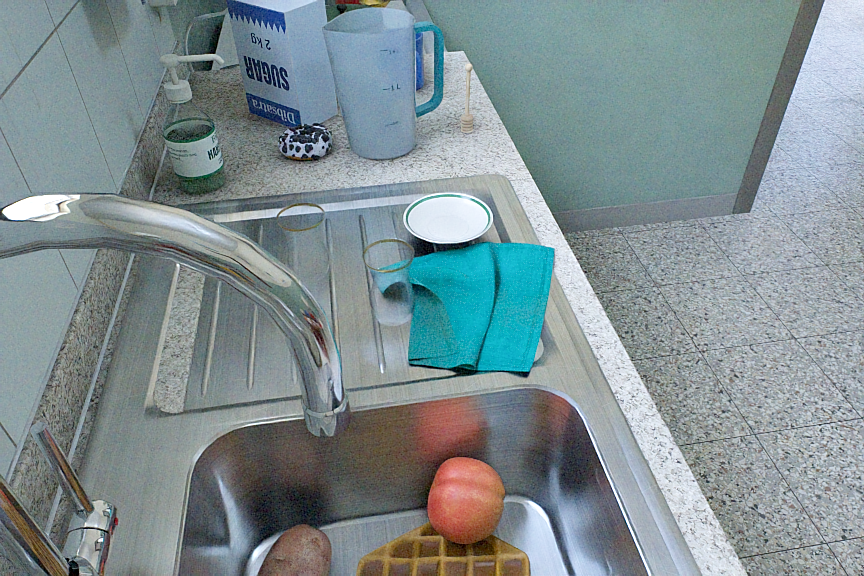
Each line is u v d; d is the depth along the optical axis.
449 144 1.038
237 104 1.164
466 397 0.646
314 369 0.322
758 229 2.358
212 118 1.122
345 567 0.689
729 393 1.779
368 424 0.646
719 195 2.368
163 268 0.802
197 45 1.484
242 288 0.284
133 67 0.960
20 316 0.559
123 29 0.934
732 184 2.356
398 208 0.907
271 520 0.706
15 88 0.597
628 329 1.976
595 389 0.644
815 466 1.600
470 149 1.024
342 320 0.735
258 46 1.027
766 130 2.216
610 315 2.024
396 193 0.925
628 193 2.306
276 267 0.289
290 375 0.673
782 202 2.489
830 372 1.831
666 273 2.176
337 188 0.942
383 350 0.697
